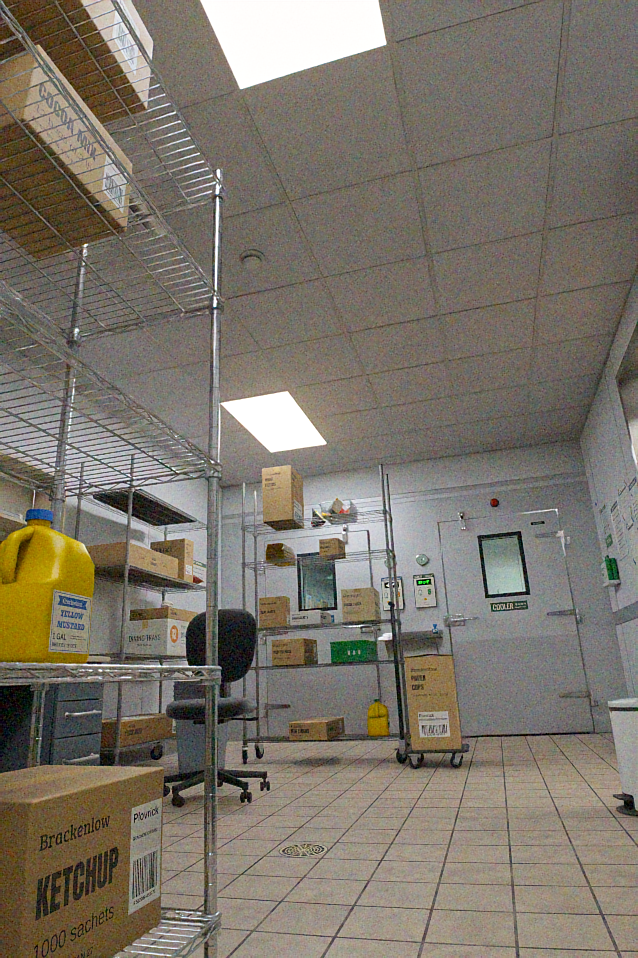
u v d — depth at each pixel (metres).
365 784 3.303
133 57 1.239
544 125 2.447
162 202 2.774
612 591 5.255
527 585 5.601
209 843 1.088
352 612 4.427
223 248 3.096
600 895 1.506
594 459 5.305
